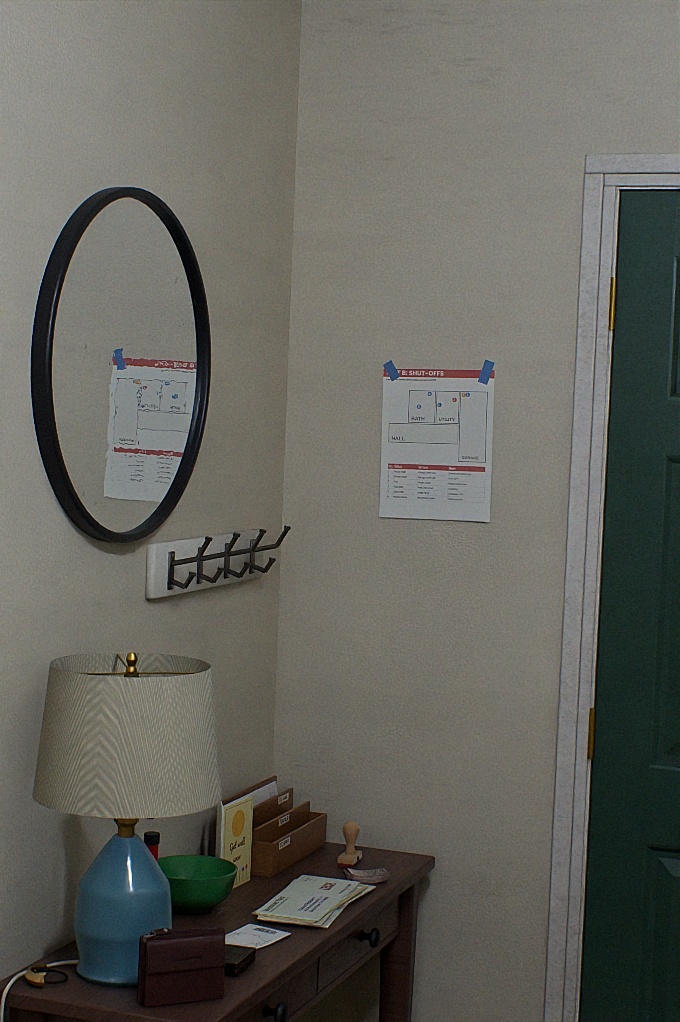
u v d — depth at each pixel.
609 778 3.219
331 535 3.388
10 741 2.524
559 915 3.246
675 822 3.180
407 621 3.341
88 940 2.502
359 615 3.375
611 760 3.216
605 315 3.175
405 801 3.359
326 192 3.361
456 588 3.304
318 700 3.413
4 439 2.461
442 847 3.337
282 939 2.746
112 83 2.689
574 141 3.189
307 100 3.367
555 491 3.230
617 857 3.220
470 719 3.306
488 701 3.292
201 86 2.977
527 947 3.286
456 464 3.292
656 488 3.165
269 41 3.230
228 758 3.250
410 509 3.325
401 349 3.322
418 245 3.301
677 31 3.116
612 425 3.188
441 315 3.292
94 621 2.737
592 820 3.233
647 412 3.165
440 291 3.290
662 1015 3.208
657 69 3.131
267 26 3.218
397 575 3.344
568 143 3.193
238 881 3.035
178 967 2.430
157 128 2.836
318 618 3.405
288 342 3.400
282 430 3.398
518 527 3.257
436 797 3.336
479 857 3.312
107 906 2.489
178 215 2.925
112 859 2.517
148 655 2.646
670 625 3.177
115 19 2.686
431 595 3.322
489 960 3.313
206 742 2.489
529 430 3.242
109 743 2.417
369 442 3.353
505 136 3.234
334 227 3.359
